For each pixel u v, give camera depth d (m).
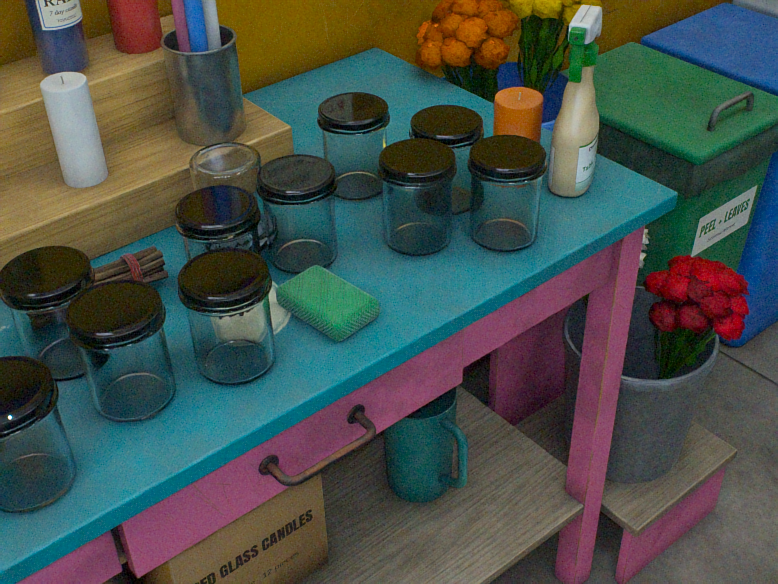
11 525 0.836
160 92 1.236
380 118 1.168
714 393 2.062
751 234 1.988
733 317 1.415
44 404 0.799
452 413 1.479
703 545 1.756
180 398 0.954
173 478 0.879
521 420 1.865
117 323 0.869
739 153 1.681
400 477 1.544
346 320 1.003
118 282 0.917
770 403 2.035
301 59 1.519
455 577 1.455
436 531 1.523
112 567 0.941
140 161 1.179
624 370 1.778
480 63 1.442
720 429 1.980
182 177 1.168
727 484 1.866
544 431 1.766
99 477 0.876
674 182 1.670
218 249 0.955
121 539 0.924
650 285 1.463
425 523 1.536
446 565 1.472
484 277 1.096
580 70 1.110
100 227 1.127
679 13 2.110
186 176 1.171
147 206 1.155
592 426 1.455
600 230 1.164
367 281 1.096
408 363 1.063
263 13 1.436
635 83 1.817
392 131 1.369
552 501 1.564
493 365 1.727
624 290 1.312
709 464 1.694
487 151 1.094
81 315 0.880
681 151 1.629
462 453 1.454
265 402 0.947
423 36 1.481
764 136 1.715
